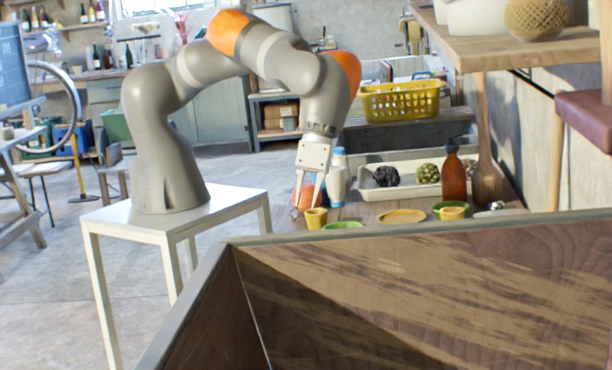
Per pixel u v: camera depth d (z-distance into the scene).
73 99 5.523
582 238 0.846
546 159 1.699
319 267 0.876
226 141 7.023
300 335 0.850
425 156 2.492
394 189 2.156
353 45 7.307
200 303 0.746
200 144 7.052
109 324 2.497
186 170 2.355
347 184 2.398
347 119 3.003
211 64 2.126
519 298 0.832
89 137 7.392
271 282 0.877
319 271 0.874
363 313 0.850
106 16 7.441
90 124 7.440
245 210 2.403
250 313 0.861
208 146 7.090
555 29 1.021
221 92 6.883
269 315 0.863
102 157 7.212
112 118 5.322
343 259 0.875
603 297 0.819
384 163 2.442
